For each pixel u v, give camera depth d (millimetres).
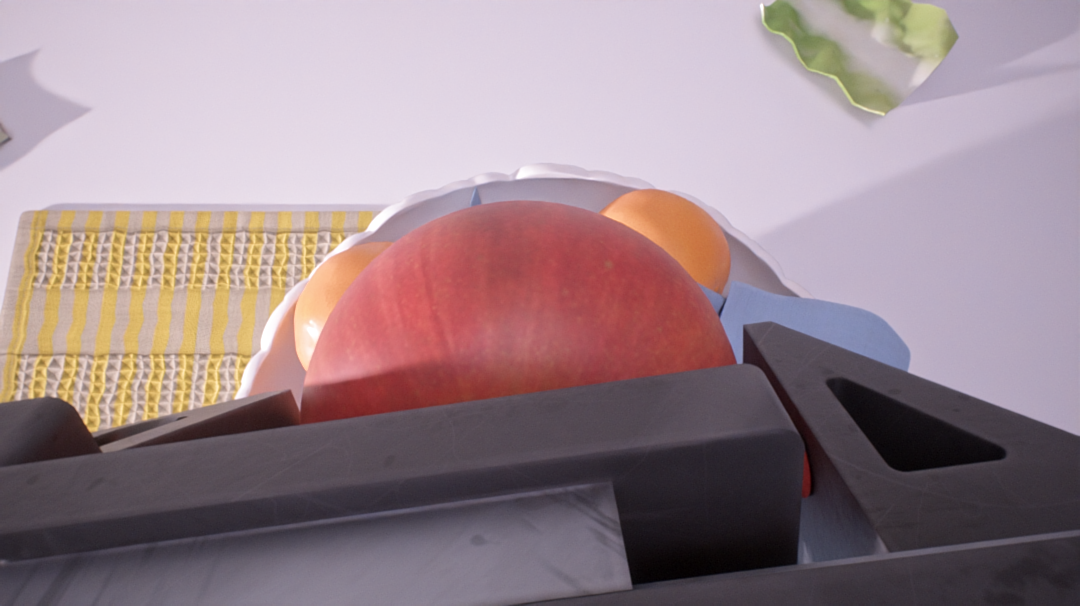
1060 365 329
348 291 93
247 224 341
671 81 367
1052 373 328
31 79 363
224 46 370
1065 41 375
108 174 350
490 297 79
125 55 368
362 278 91
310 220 342
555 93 364
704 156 356
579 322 80
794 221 347
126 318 328
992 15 379
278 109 360
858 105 351
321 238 339
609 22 376
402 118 360
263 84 364
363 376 82
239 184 349
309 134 357
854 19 370
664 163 354
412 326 81
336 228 341
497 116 360
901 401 79
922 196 351
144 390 319
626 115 361
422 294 82
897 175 354
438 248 85
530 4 378
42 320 327
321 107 361
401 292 83
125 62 367
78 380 320
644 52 371
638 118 361
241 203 347
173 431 72
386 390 81
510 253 82
